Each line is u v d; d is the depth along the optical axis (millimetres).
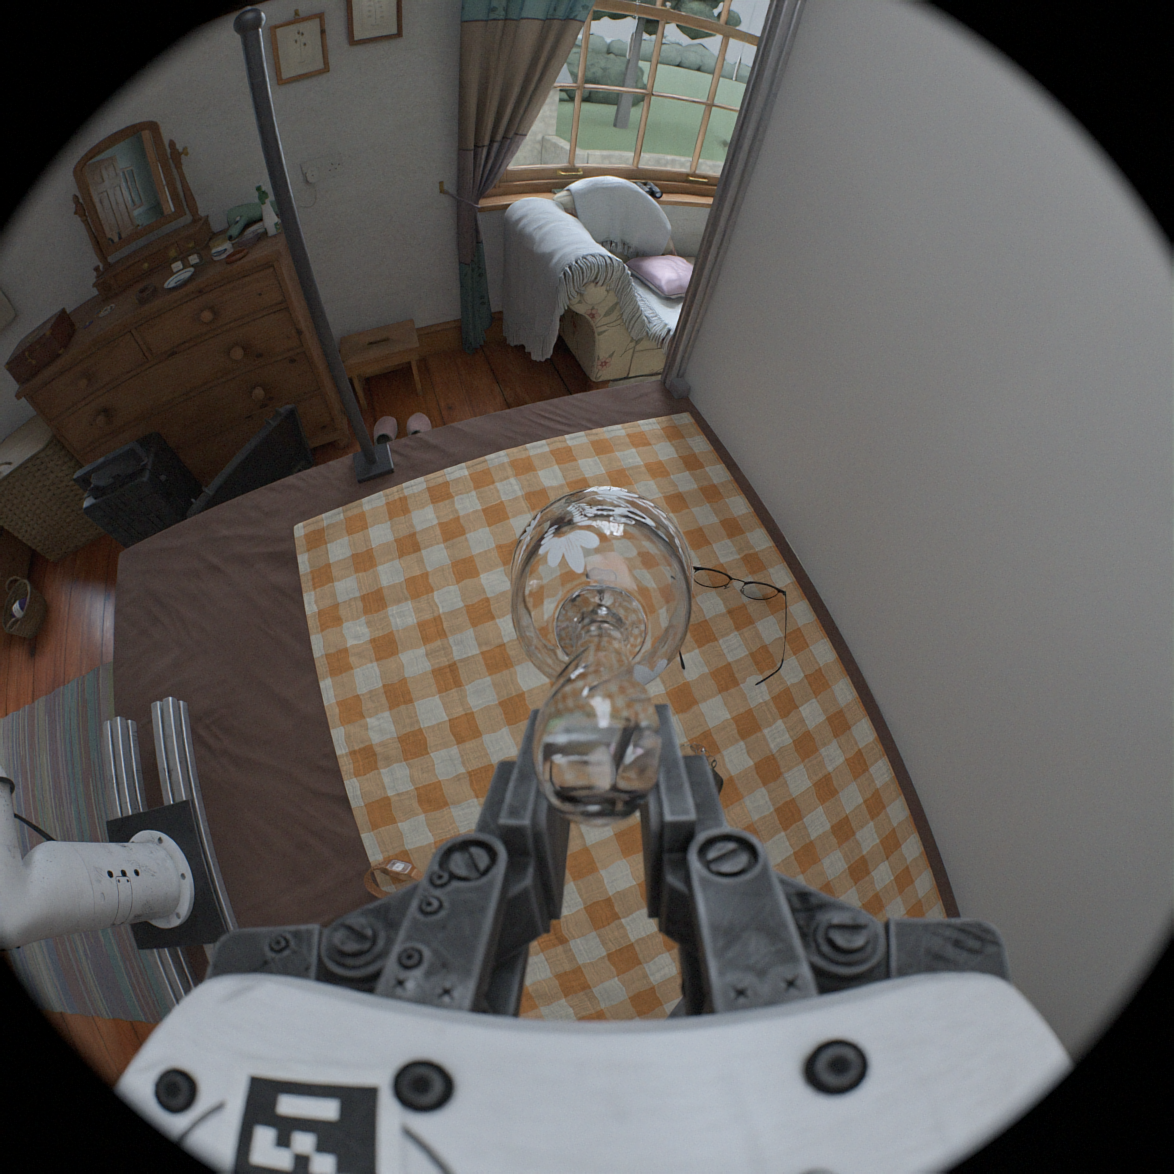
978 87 132
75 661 1162
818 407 528
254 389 1240
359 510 628
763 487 696
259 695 503
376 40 639
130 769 410
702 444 747
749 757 538
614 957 424
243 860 413
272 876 413
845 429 500
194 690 489
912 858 488
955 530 397
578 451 711
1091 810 258
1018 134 135
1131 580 211
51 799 909
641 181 1555
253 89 162
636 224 1529
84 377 781
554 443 713
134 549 558
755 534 680
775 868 480
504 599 594
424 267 1557
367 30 595
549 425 730
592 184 1343
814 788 527
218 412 1230
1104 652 247
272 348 1150
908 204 280
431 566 602
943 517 407
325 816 456
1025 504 306
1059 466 260
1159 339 124
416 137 1042
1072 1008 207
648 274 1595
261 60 142
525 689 549
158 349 909
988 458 331
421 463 674
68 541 1277
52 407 773
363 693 523
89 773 1005
